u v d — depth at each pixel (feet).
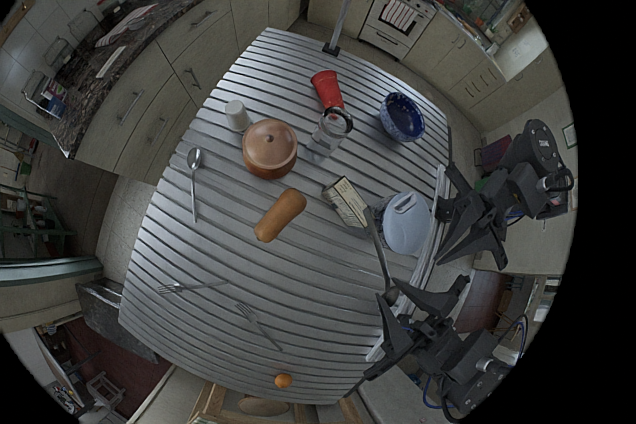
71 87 1.053
